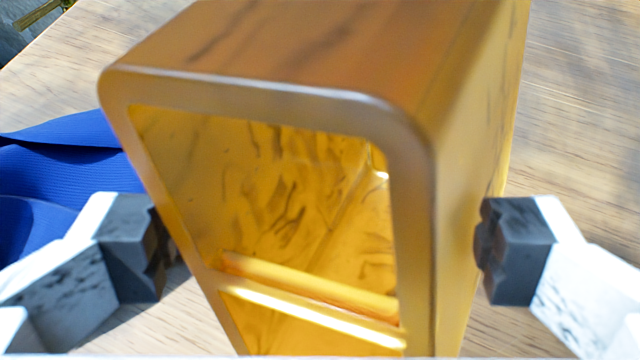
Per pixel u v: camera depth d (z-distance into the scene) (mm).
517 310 262
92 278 92
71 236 91
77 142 271
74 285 89
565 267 89
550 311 95
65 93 347
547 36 376
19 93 347
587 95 344
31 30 928
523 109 337
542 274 95
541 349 251
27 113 337
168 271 275
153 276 98
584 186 304
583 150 318
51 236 249
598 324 86
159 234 103
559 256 89
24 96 345
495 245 98
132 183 273
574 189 303
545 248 91
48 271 83
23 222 268
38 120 334
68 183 285
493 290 99
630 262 277
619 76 354
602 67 358
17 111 338
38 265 84
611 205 296
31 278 82
